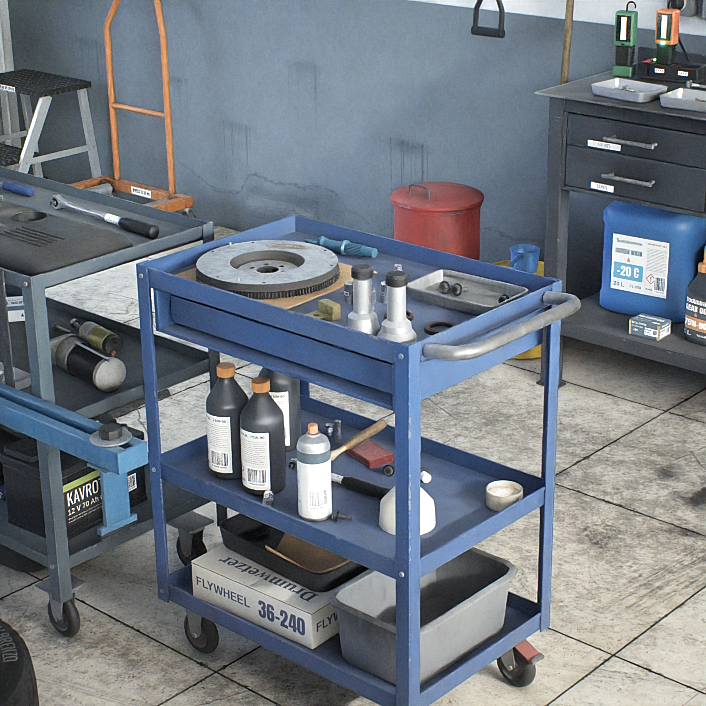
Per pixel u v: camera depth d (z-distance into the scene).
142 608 3.541
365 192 5.748
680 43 4.622
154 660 3.340
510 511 2.992
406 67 5.448
